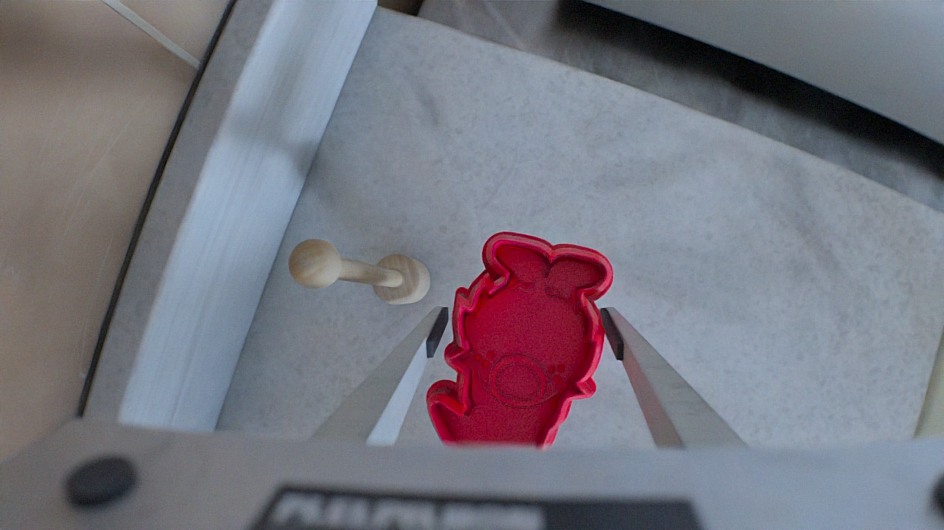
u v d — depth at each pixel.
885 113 0.267
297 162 0.212
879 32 0.210
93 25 0.116
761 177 0.215
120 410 0.155
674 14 0.265
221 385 0.214
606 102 0.221
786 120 0.294
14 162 0.108
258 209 0.196
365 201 0.225
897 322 0.207
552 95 0.223
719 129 0.217
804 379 0.208
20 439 0.133
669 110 0.219
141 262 0.157
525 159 0.222
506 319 0.154
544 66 0.224
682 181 0.217
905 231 0.209
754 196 0.214
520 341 0.153
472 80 0.225
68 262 0.136
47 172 0.119
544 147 0.221
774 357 0.210
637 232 0.217
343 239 0.225
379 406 0.102
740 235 0.214
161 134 0.156
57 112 0.115
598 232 0.218
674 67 0.300
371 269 0.153
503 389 0.153
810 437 0.207
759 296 0.212
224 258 0.184
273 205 0.206
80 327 0.148
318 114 0.215
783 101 0.295
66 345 0.144
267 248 0.214
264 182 0.193
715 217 0.215
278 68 0.174
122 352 0.156
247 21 0.160
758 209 0.214
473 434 0.153
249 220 0.192
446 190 0.223
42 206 0.121
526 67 0.224
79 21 0.111
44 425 0.143
